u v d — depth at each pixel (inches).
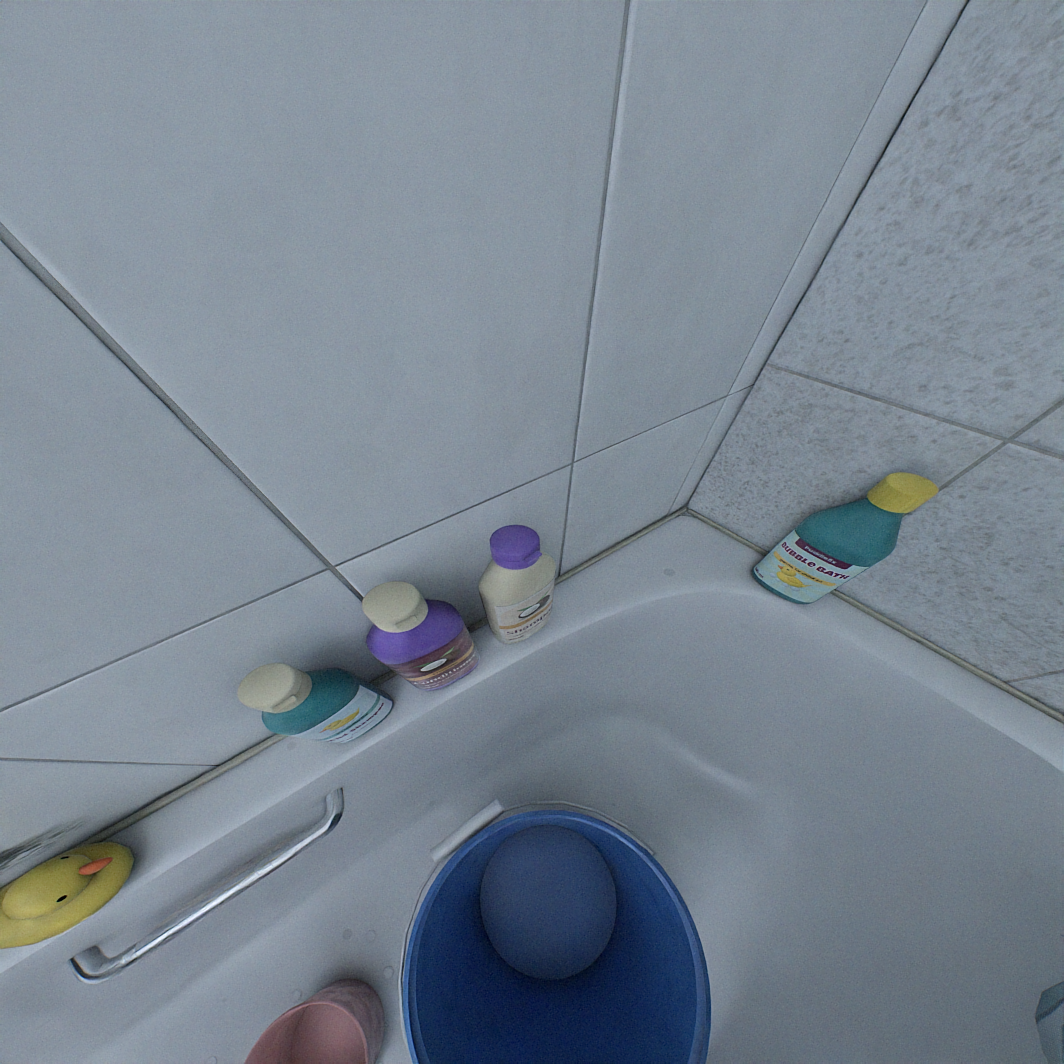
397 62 4.36
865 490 15.12
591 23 5.03
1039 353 10.03
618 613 18.61
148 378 5.19
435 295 6.41
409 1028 13.49
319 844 20.01
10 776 8.91
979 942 15.46
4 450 4.86
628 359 10.34
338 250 5.28
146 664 8.72
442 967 16.56
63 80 3.38
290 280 5.22
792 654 19.78
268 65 3.90
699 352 12.01
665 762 27.00
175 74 3.65
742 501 19.70
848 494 15.68
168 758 11.95
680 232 8.26
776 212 9.43
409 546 10.97
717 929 21.65
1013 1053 12.87
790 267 11.43
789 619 18.75
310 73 4.08
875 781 19.88
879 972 17.32
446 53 4.52
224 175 4.25
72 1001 15.61
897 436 13.31
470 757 24.86
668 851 23.99
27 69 3.26
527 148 5.64
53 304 4.24
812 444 15.51
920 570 15.45
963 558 14.11
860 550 14.40
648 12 5.27
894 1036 15.35
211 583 8.09
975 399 11.39
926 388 12.02
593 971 20.25
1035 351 10.05
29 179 3.63
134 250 4.28
